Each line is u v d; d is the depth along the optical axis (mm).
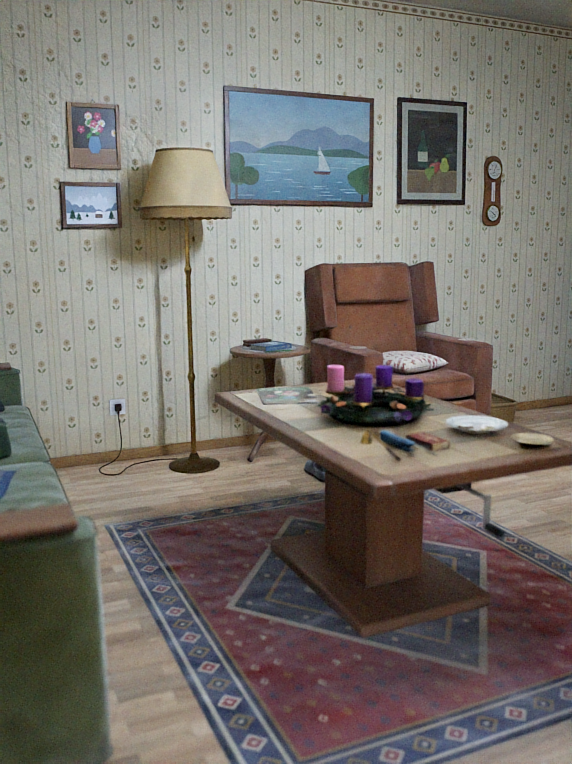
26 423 3011
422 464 1939
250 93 3956
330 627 2244
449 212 4617
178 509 3268
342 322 4274
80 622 1494
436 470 1886
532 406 5147
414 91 4376
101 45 3624
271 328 4253
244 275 4132
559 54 4764
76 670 1506
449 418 2355
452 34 4417
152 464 3937
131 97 3725
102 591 2497
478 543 2858
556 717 1797
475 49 4500
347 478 1910
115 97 3693
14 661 1450
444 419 2425
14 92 3501
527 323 5021
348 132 4228
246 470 3822
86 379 3870
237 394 2852
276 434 2333
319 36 4078
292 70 4047
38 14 3485
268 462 3958
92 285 3803
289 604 2390
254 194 4060
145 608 2379
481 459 1983
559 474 3705
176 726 1789
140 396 4004
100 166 3704
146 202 3529
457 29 4425
